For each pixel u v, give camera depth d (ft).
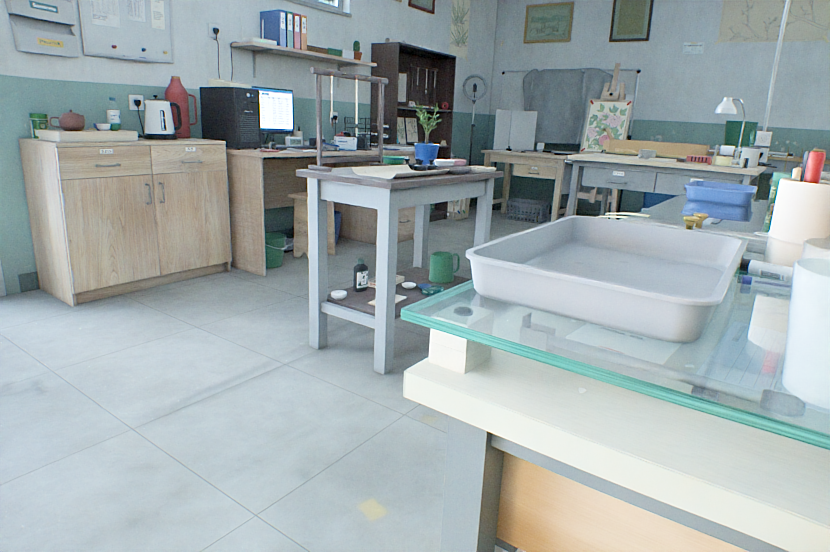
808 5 14.789
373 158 7.701
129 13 9.626
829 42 14.683
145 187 9.105
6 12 8.265
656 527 1.410
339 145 11.984
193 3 10.609
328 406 5.997
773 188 4.158
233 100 10.170
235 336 7.755
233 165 10.548
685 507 1.119
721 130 16.647
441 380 1.463
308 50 12.427
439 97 17.359
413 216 14.375
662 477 1.136
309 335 7.905
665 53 17.137
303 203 11.774
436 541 4.149
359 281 7.647
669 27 16.916
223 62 11.418
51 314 8.197
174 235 9.707
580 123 18.546
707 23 16.279
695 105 16.937
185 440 5.254
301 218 11.892
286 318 8.526
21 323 7.795
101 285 8.803
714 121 16.715
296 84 13.114
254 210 10.445
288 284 10.247
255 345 7.485
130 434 5.290
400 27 15.841
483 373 1.517
